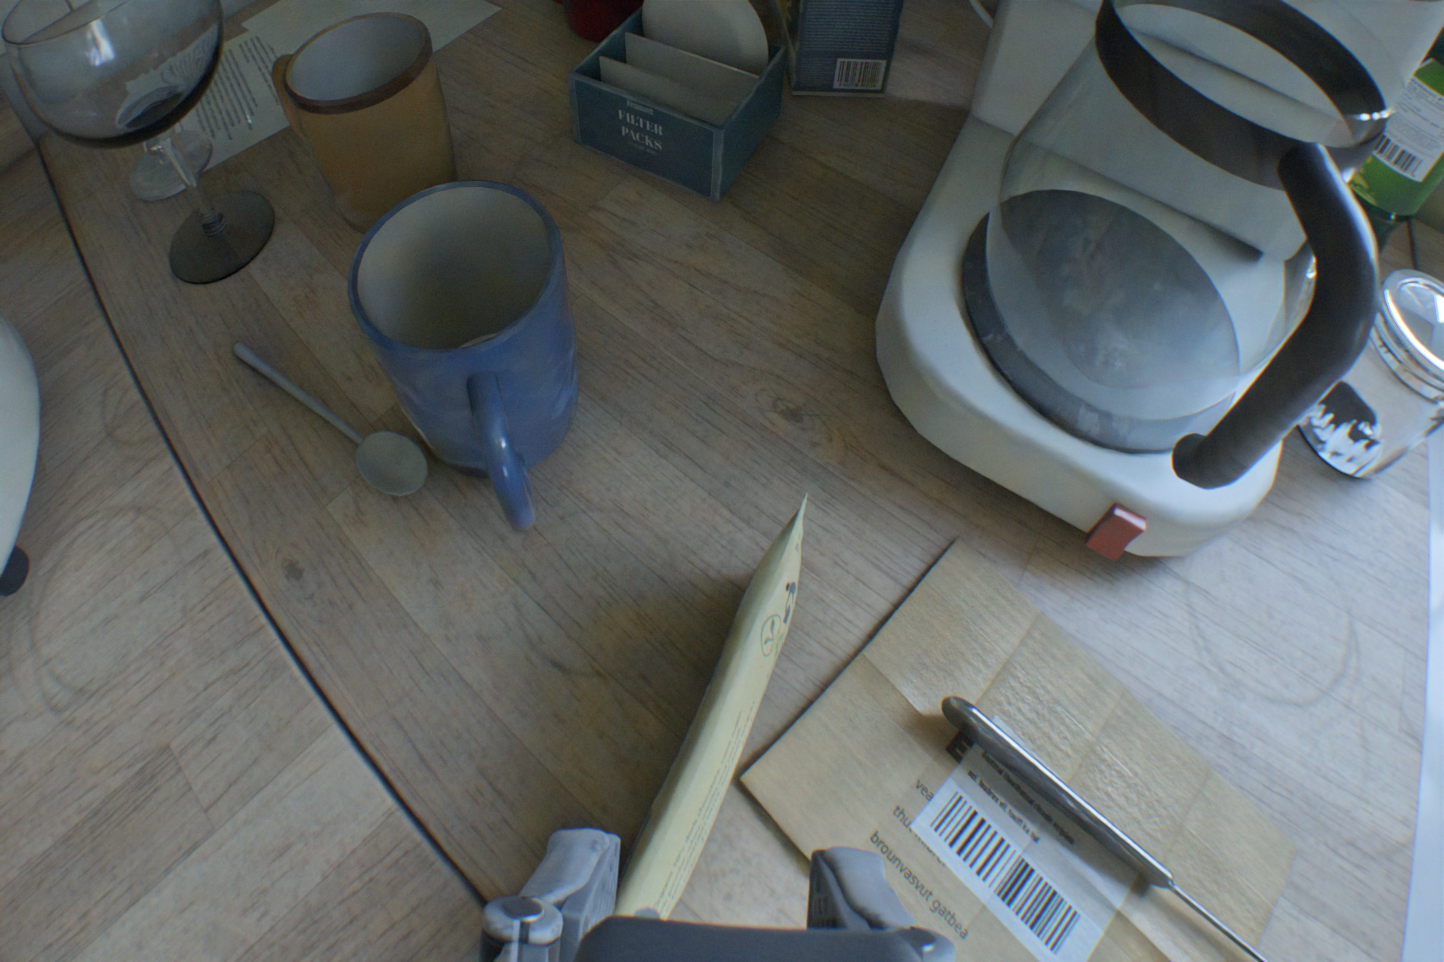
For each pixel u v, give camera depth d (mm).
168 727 219
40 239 423
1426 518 210
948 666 218
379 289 276
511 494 220
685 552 267
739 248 375
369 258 266
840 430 297
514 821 200
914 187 396
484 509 285
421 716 227
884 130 432
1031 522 255
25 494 262
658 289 361
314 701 230
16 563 255
